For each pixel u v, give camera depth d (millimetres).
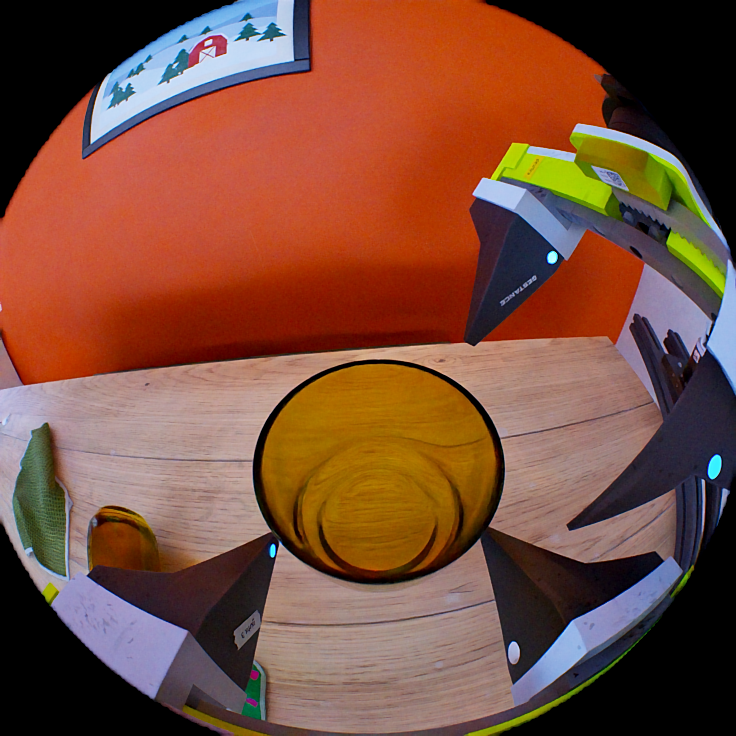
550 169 95
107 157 497
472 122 582
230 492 287
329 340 1040
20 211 403
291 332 1007
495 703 106
